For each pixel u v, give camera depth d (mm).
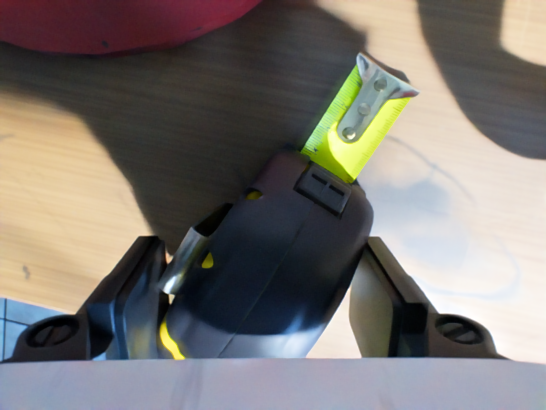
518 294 163
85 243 180
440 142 154
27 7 147
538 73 145
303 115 158
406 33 148
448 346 74
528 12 142
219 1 142
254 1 147
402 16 146
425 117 153
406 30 147
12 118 172
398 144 156
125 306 84
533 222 156
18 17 149
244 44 155
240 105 160
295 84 156
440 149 155
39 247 183
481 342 78
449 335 79
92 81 164
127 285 90
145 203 173
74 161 173
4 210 181
